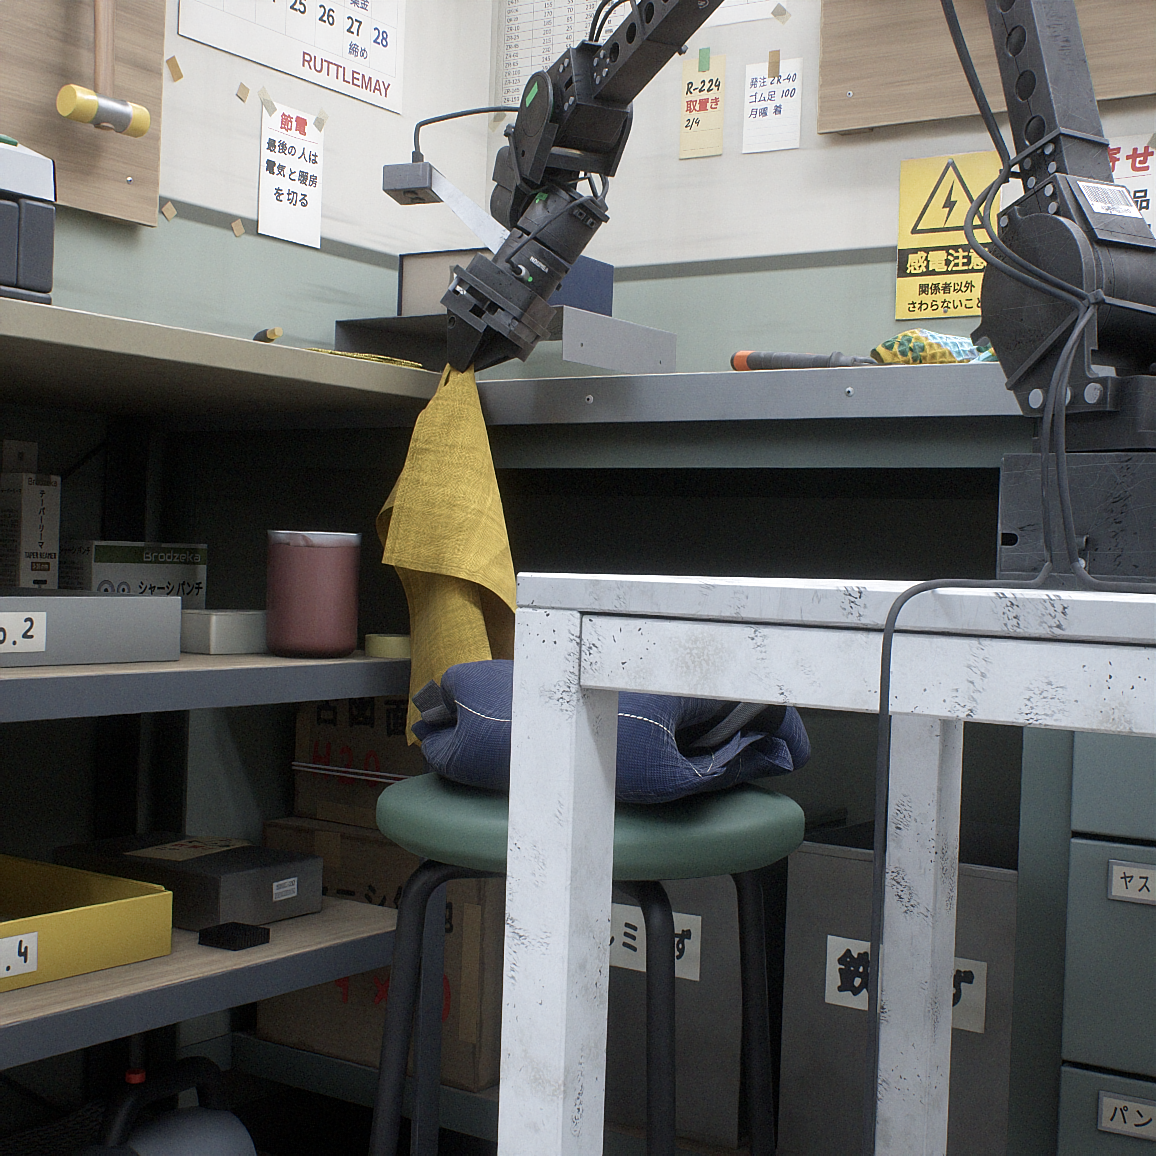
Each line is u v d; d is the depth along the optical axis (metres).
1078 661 0.632
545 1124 0.770
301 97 1.944
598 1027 0.787
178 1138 1.363
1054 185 0.850
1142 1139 1.197
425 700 1.238
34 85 1.610
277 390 1.402
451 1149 2.017
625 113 1.338
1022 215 0.860
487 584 1.362
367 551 2.068
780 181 1.995
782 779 1.987
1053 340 0.827
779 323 1.995
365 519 2.062
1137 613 0.618
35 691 1.131
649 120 2.097
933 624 0.664
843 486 1.930
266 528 1.923
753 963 1.241
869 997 0.639
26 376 1.352
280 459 1.686
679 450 1.431
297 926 1.446
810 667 0.697
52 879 1.405
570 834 0.765
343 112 2.004
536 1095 0.773
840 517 1.949
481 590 1.450
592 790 0.777
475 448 1.399
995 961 1.426
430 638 1.400
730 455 1.403
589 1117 0.784
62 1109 1.702
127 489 1.737
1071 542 0.769
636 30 1.266
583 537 2.146
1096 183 0.861
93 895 1.376
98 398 1.537
